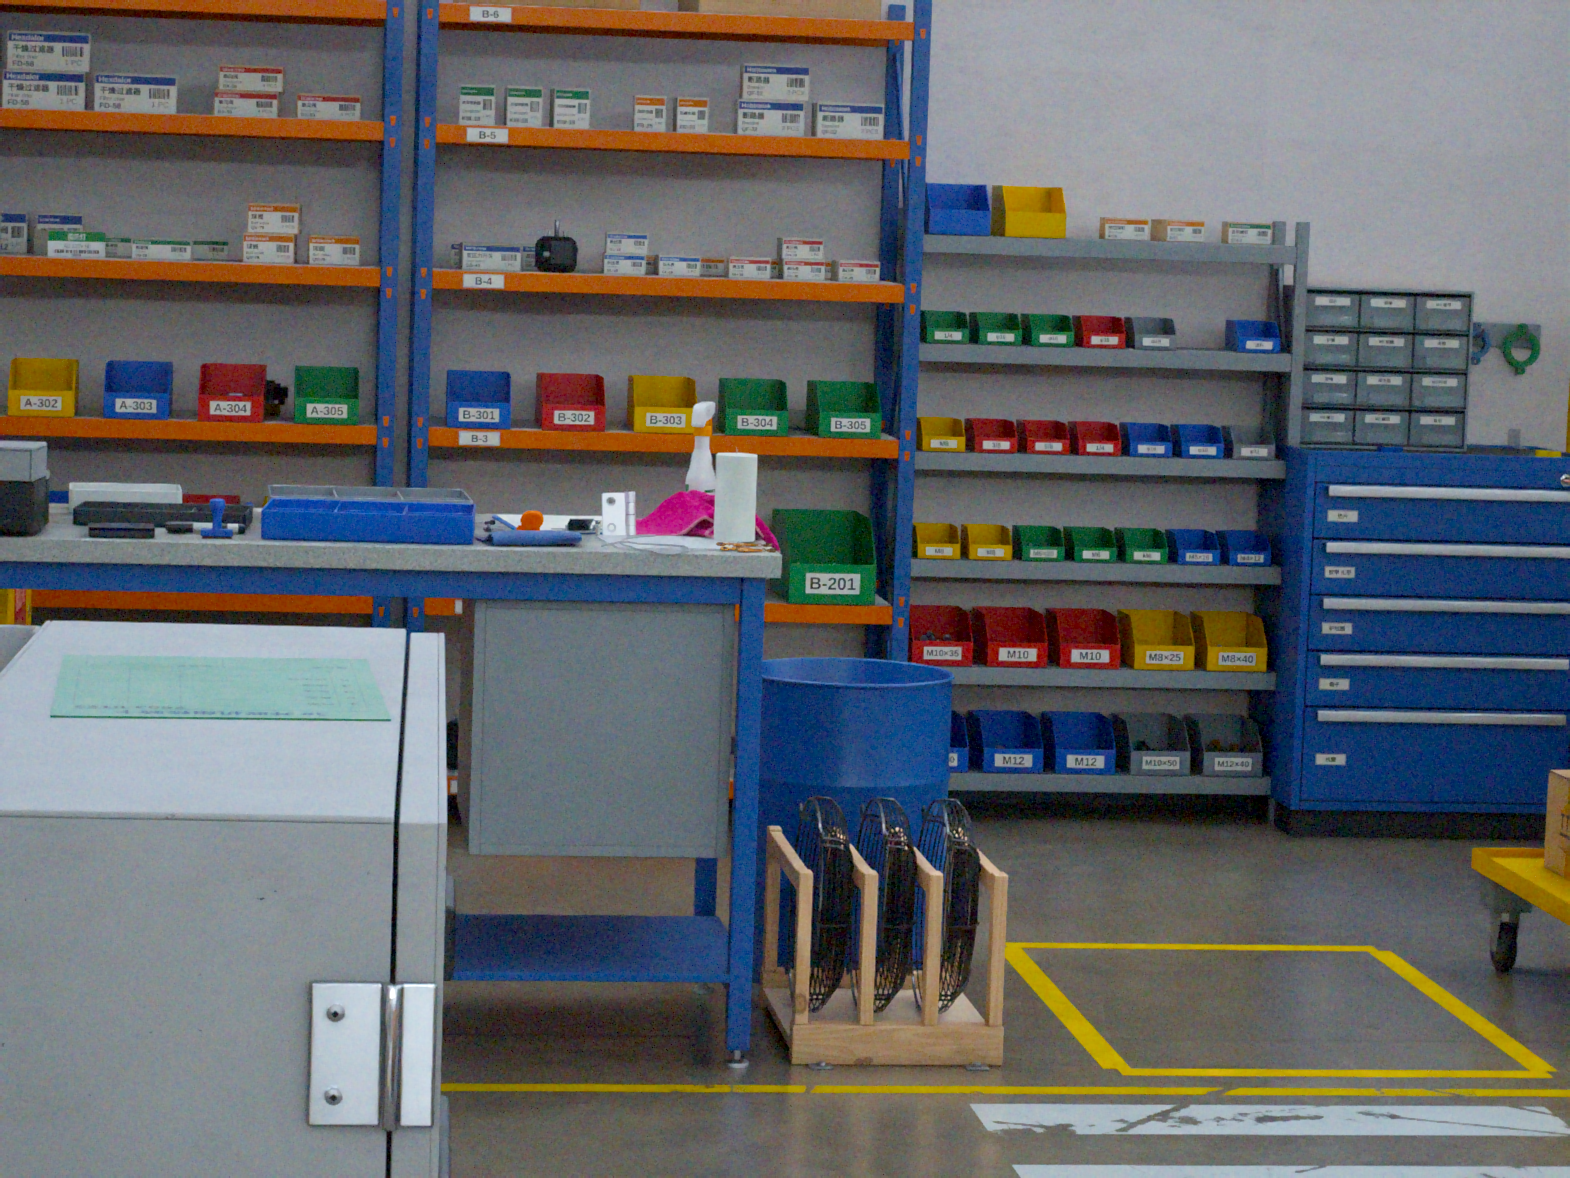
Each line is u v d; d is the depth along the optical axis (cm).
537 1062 647.7
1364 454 904.1
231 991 140.0
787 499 936.9
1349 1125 622.1
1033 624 936.6
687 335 929.6
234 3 861.4
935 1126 612.0
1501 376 955.6
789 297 883.8
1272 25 938.9
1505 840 919.7
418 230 871.6
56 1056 139.7
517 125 882.2
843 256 932.2
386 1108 140.1
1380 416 927.9
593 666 643.4
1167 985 731.3
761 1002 698.0
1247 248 915.1
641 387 905.3
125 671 177.4
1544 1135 619.8
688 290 880.8
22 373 887.3
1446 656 910.8
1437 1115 631.3
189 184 911.2
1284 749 918.0
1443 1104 639.6
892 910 686.7
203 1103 140.4
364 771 150.4
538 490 929.3
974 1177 580.4
